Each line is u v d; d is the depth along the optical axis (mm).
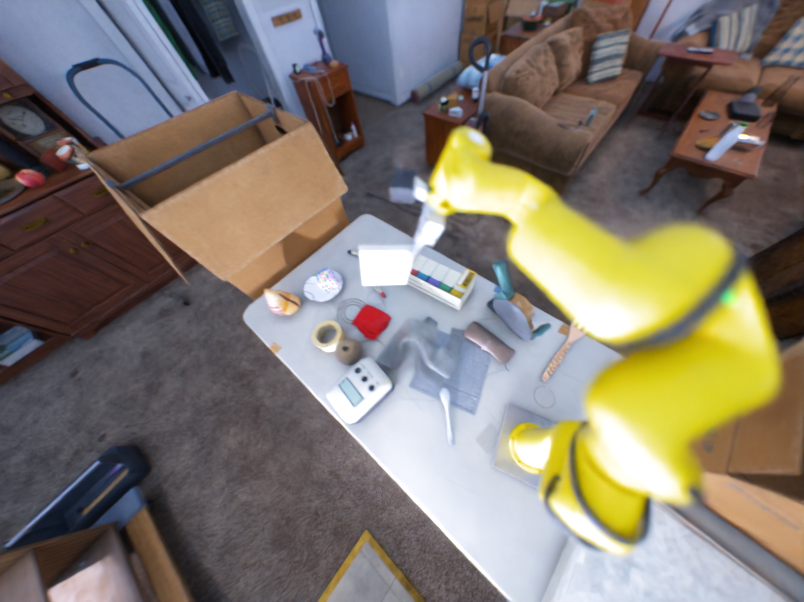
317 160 931
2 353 1646
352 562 1134
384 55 3076
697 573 539
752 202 2122
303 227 1087
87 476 1297
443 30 3373
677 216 2091
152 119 1784
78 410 1562
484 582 1083
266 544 1186
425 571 1110
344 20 3084
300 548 1172
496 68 1878
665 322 212
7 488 1367
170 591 1042
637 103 3076
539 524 620
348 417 673
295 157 876
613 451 231
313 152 913
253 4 1877
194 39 2069
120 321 1885
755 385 213
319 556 1154
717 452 522
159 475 1357
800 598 535
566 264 238
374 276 745
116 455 1291
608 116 2106
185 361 1690
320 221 1142
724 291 201
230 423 1472
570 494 334
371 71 3355
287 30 2109
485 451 705
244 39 2426
